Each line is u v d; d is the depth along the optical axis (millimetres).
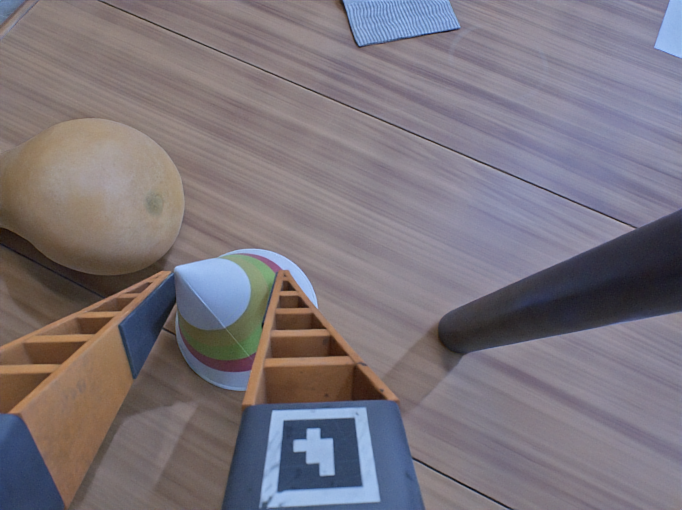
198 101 225
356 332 188
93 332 109
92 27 239
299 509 55
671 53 246
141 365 116
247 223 203
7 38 235
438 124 225
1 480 65
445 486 169
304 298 120
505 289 123
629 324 193
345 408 72
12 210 143
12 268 192
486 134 224
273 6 249
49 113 220
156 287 129
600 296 78
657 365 187
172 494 165
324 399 91
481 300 141
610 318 82
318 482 58
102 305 115
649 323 193
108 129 150
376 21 244
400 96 230
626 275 71
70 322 105
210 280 114
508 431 176
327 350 101
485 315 132
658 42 249
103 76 228
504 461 172
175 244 198
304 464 61
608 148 224
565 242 205
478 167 217
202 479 167
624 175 218
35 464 73
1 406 86
